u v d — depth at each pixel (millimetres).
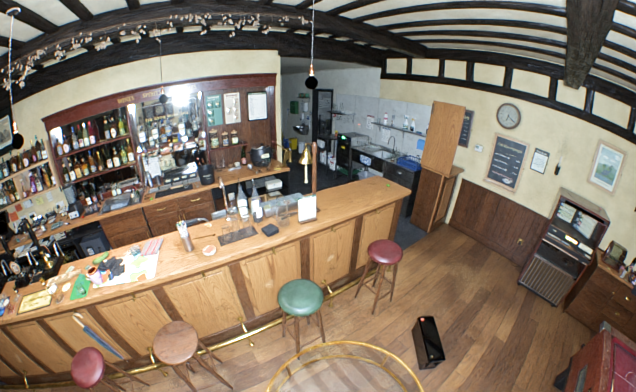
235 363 1607
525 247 2528
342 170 5151
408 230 3572
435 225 3533
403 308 2229
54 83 1180
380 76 4093
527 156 2296
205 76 2455
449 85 3015
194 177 2764
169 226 2411
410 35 2459
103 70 1597
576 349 1159
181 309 1426
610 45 468
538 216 2292
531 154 2237
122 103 1812
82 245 1771
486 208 3034
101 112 1678
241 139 3117
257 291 1799
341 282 2486
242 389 1394
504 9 1011
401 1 1480
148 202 2145
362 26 2295
